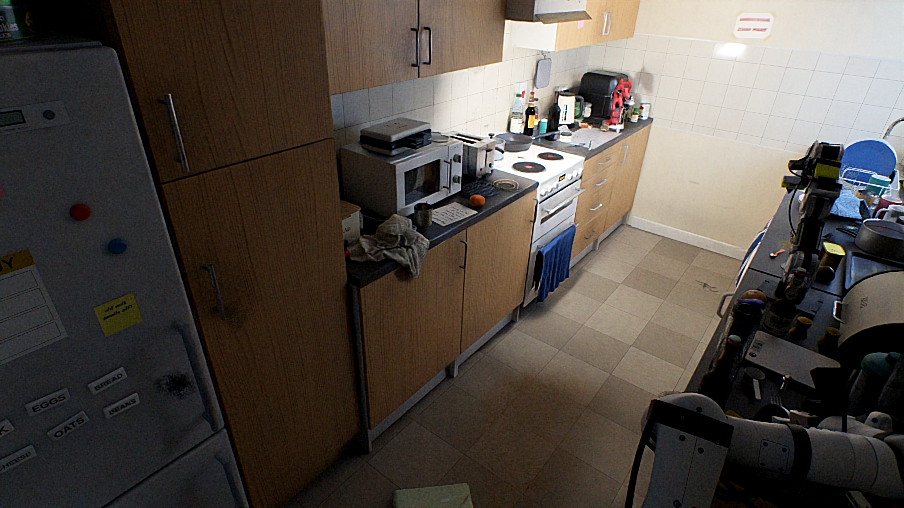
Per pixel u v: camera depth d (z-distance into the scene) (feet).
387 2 5.655
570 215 9.988
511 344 9.214
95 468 3.659
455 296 7.376
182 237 3.859
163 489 4.209
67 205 2.962
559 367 8.712
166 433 4.048
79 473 3.574
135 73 3.229
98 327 3.342
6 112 2.592
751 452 2.154
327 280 5.293
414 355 7.011
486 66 9.347
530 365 8.735
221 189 3.984
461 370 8.575
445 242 6.662
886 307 4.516
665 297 10.715
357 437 7.111
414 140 6.485
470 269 7.462
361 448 7.121
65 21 3.542
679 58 11.438
